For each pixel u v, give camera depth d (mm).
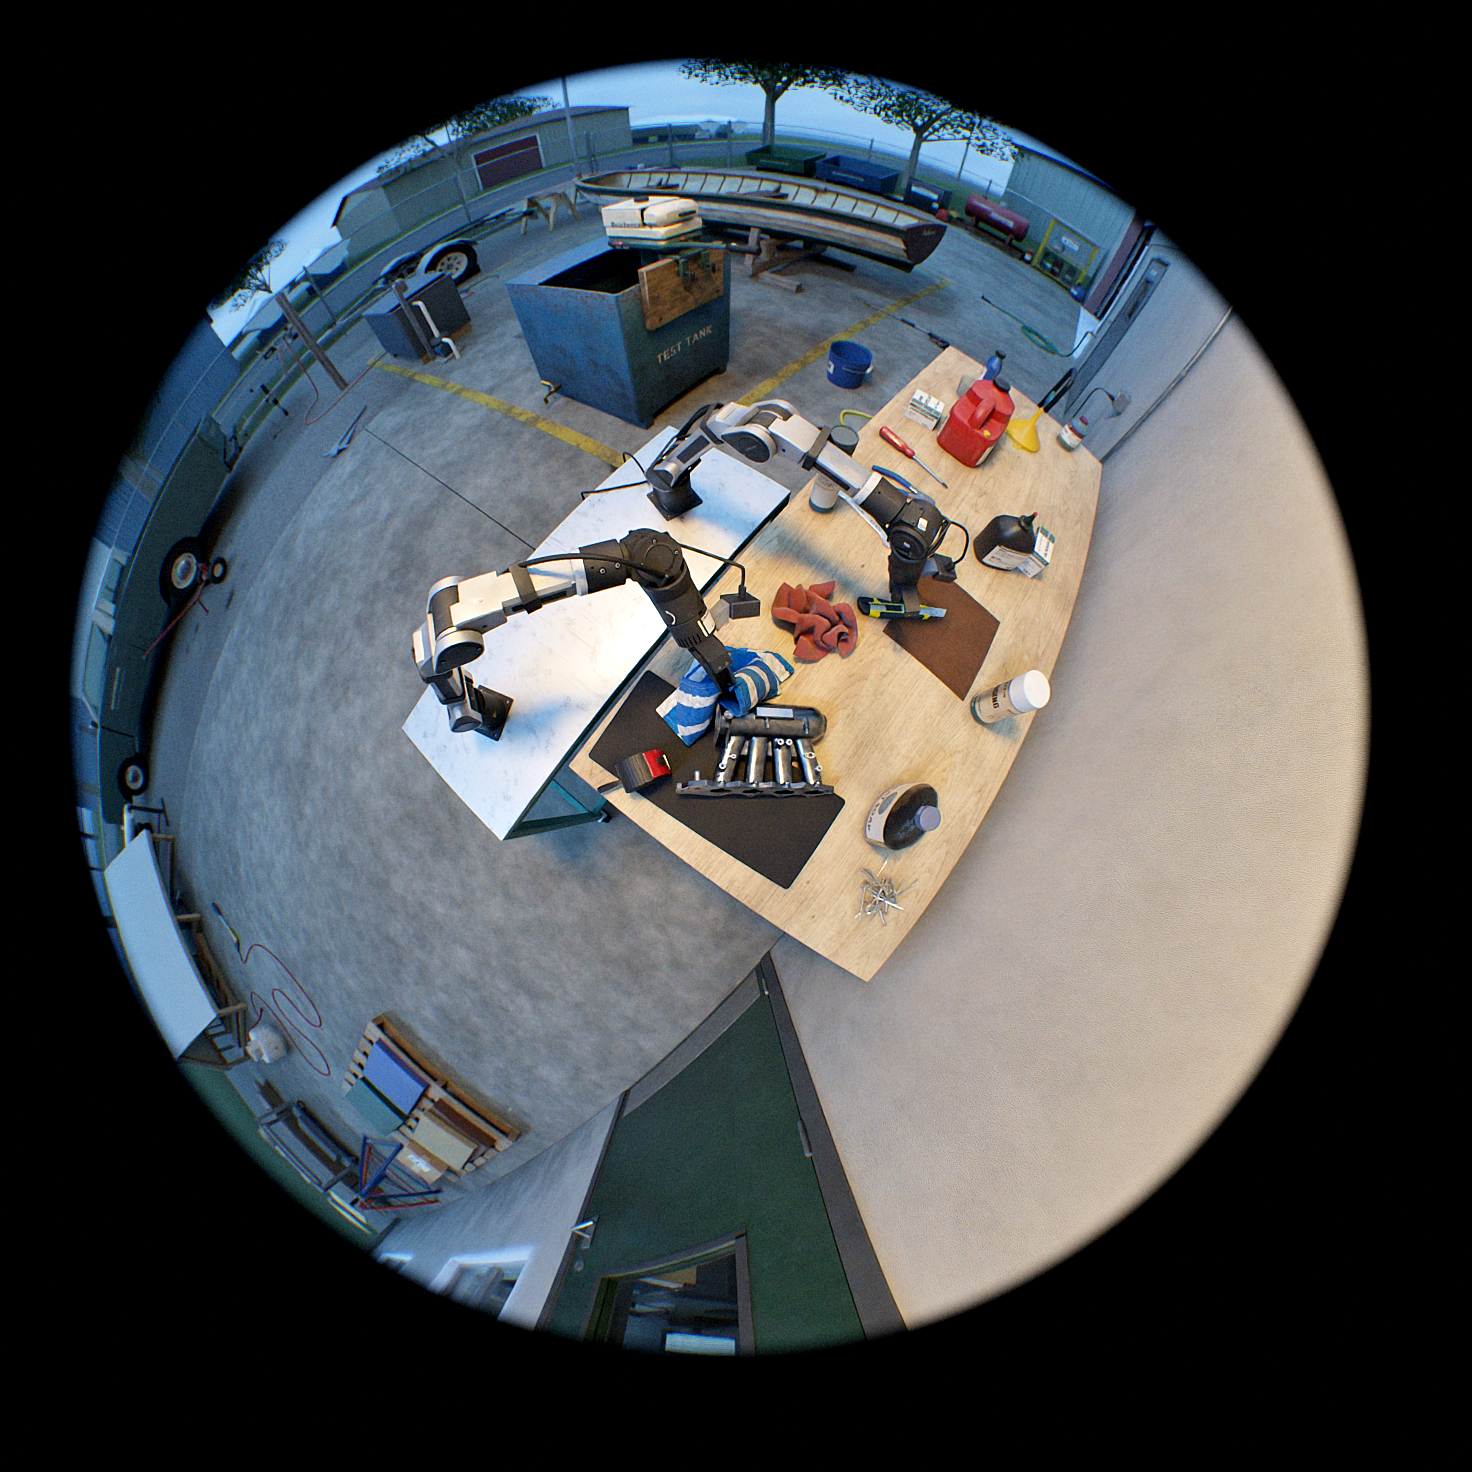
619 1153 893
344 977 1444
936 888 761
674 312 1331
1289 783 130
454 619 439
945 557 671
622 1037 1475
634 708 815
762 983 1350
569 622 861
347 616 1793
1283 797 136
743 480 920
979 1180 194
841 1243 206
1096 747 625
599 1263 303
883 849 776
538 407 2008
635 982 1525
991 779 797
